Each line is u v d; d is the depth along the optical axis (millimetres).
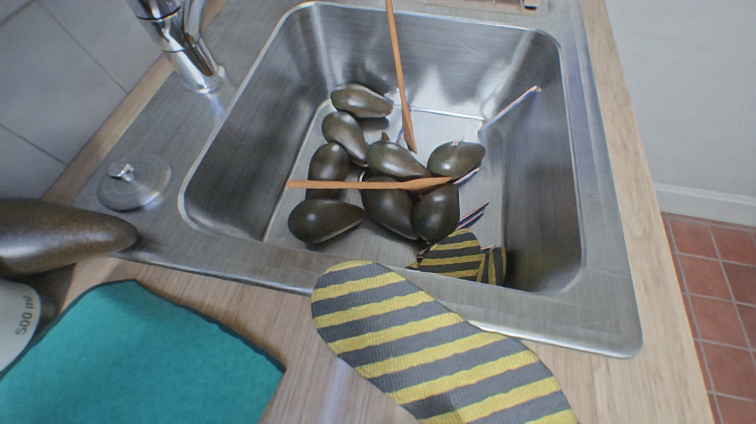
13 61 259
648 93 858
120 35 340
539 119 423
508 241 443
